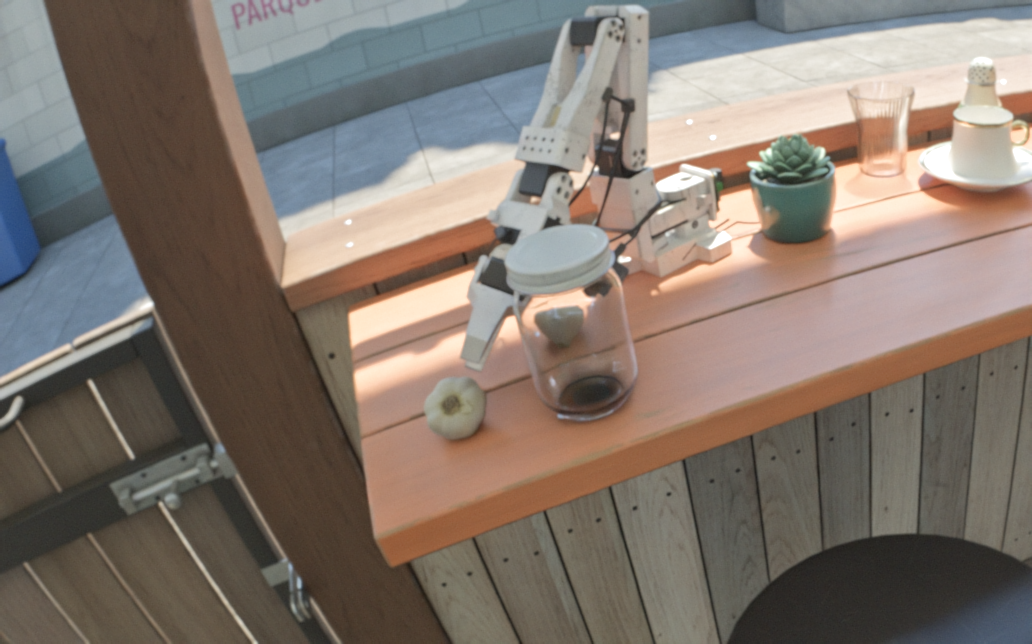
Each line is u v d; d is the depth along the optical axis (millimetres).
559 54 640
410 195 910
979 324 707
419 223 840
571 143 632
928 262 789
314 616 1090
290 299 780
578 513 1149
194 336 752
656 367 684
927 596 765
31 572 855
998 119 903
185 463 870
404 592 1070
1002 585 766
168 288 710
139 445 856
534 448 617
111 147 603
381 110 5012
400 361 726
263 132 4691
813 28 5434
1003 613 743
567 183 645
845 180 949
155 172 641
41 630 894
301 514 932
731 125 978
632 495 1173
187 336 747
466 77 5173
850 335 701
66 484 823
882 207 887
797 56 4887
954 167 901
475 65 5153
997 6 5918
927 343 692
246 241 730
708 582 1351
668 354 697
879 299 742
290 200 3879
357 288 813
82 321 3166
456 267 874
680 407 642
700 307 751
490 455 614
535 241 584
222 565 1003
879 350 682
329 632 1137
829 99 1036
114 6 532
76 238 4200
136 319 778
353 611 1046
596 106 643
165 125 622
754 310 740
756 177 826
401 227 838
